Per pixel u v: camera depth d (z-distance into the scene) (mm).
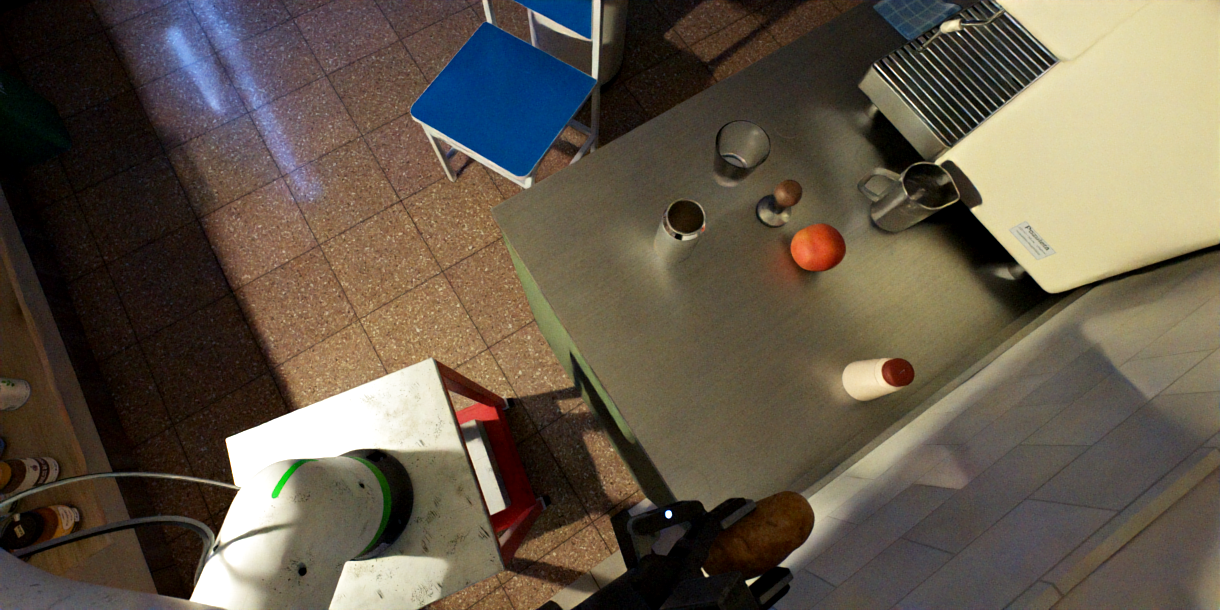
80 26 2057
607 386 811
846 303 855
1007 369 706
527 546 1563
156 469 1606
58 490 1161
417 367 848
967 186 827
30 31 2045
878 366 743
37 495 1158
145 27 2062
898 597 403
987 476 486
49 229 1818
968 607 350
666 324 840
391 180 1895
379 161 1916
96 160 1896
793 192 811
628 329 837
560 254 870
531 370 1711
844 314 850
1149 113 589
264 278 1783
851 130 948
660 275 863
